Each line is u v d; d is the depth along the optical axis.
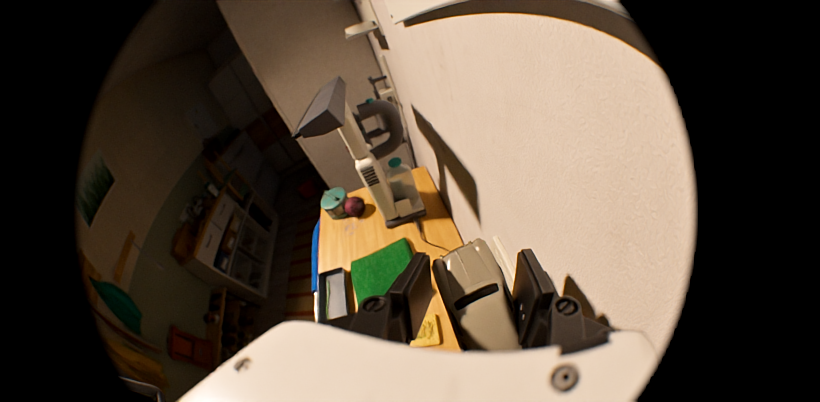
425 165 0.622
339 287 0.446
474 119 0.166
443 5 0.080
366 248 0.494
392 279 0.398
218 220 1.253
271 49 0.509
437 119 0.289
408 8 0.125
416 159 0.811
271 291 1.596
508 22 0.055
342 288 0.442
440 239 0.442
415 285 0.078
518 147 0.114
